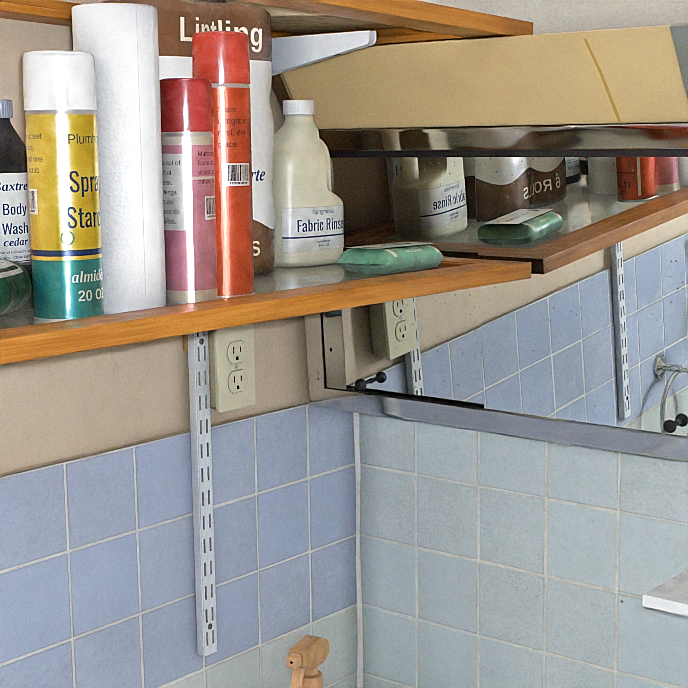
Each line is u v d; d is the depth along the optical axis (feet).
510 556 6.166
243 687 6.182
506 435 6.096
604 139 5.089
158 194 4.098
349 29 5.570
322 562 6.546
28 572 5.175
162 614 5.746
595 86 4.994
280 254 5.456
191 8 4.712
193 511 5.825
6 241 4.507
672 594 4.829
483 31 4.995
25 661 5.203
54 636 5.302
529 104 5.223
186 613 5.857
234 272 4.413
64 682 5.362
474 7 5.952
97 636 5.475
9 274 3.924
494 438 6.140
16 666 5.172
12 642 5.147
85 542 5.382
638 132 4.990
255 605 6.198
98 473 5.403
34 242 3.892
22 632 5.179
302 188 5.424
